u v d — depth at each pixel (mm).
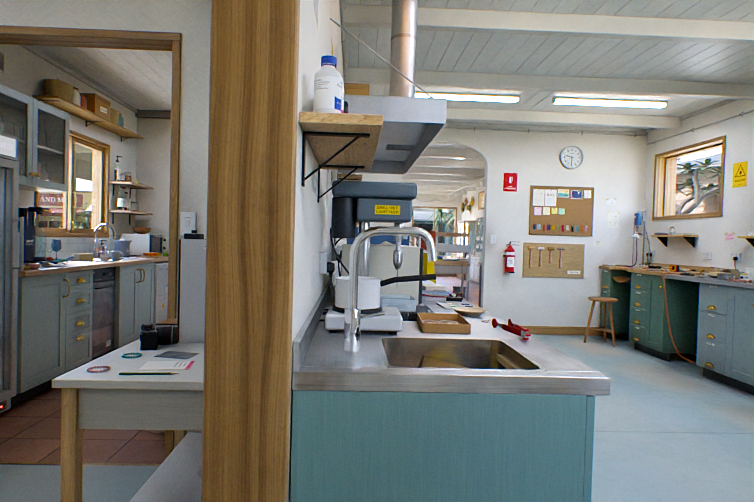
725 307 4238
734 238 4914
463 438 1002
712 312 4389
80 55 4307
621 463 2668
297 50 847
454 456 1003
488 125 6317
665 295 5071
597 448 2858
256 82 830
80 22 2378
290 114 834
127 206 5761
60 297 3642
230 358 840
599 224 6429
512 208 6382
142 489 1836
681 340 5087
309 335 1209
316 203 1532
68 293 3673
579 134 6390
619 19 3289
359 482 997
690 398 3862
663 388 4117
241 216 835
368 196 1671
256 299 839
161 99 5643
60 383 1392
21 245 3082
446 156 9400
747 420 3399
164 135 6200
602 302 6315
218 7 825
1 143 2966
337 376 990
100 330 4311
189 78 2403
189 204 2418
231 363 840
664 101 5146
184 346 1846
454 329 1433
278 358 843
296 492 993
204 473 843
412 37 2812
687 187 11092
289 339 846
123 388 1399
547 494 1011
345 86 3623
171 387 1404
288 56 831
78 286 3877
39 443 2715
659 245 6112
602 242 6434
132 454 2612
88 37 2376
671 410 3564
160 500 1763
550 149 6381
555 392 1007
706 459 2750
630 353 5437
